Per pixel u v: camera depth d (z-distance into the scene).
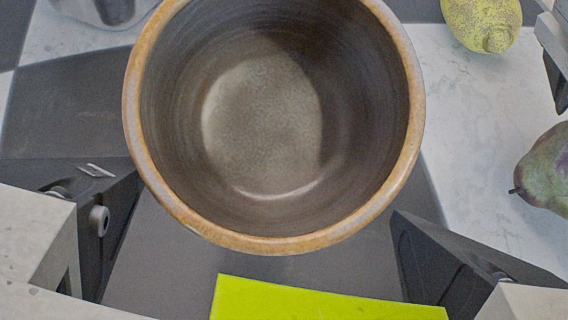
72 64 0.333
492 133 0.329
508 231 0.287
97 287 0.093
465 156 0.315
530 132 0.334
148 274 0.256
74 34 0.351
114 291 0.249
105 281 0.098
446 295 0.098
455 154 0.315
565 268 0.275
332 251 0.273
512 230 0.288
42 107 0.310
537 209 0.298
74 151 0.294
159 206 0.279
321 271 0.266
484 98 0.346
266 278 0.261
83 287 0.079
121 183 0.099
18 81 0.322
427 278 0.108
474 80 0.356
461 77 0.356
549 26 0.230
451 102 0.340
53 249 0.060
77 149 0.294
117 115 0.311
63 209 0.066
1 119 0.303
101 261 0.093
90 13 0.322
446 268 0.099
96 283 0.092
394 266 0.270
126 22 0.333
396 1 0.399
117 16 0.323
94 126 0.305
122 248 0.263
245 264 0.265
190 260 0.263
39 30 0.353
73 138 0.299
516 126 0.335
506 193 0.302
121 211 0.104
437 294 0.101
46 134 0.299
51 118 0.306
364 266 0.269
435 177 0.304
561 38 0.225
